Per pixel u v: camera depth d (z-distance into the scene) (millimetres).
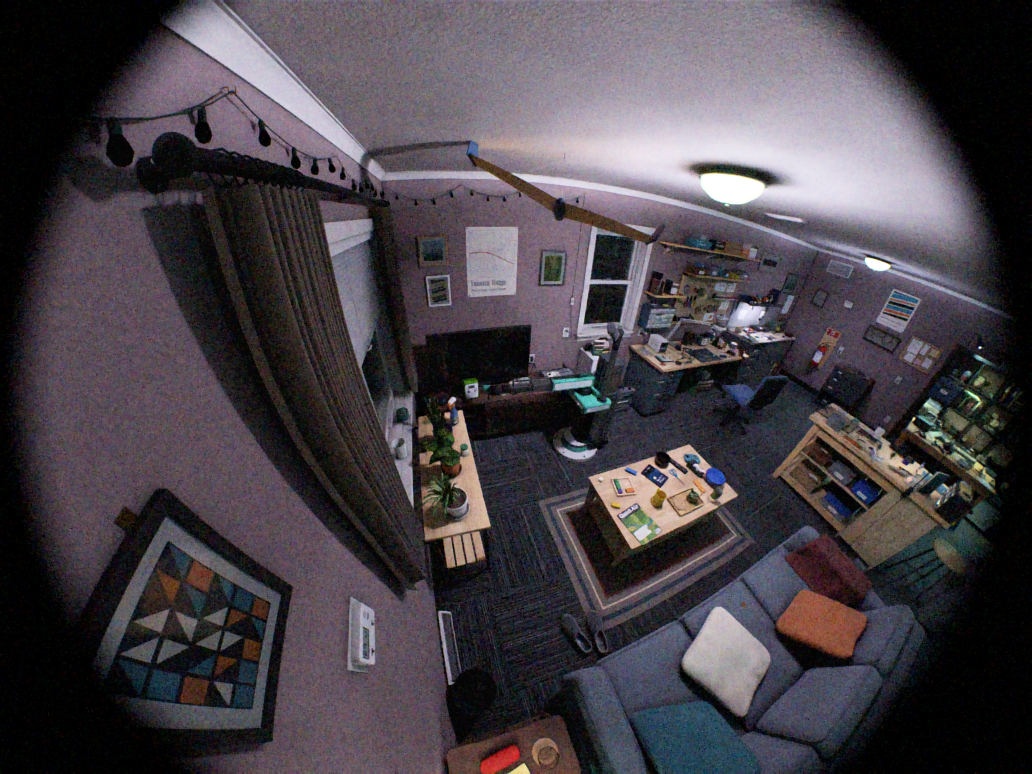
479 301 2402
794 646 928
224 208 218
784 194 1002
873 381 2781
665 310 2884
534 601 1602
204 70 176
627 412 3310
